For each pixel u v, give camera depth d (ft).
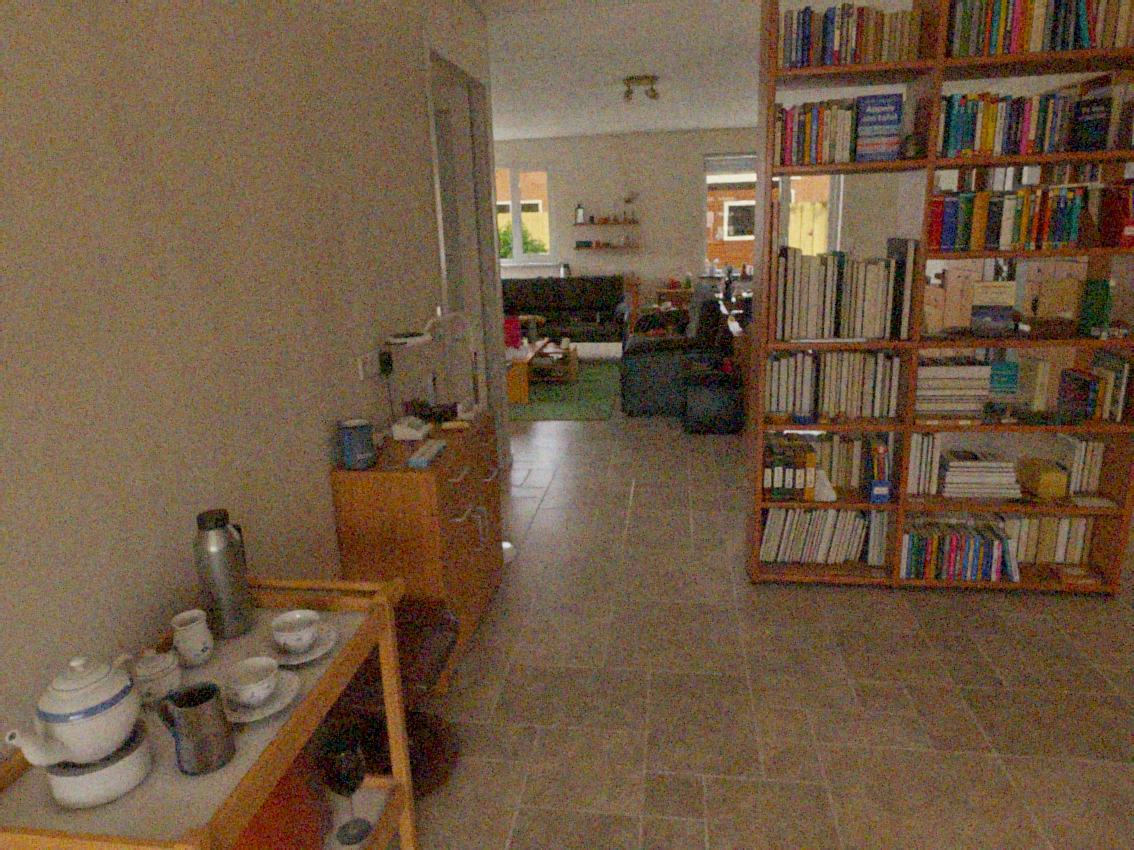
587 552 11.597
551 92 21.884
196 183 5.535
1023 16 8.202
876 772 6.821
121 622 4.798
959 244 8.879
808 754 7.080
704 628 9.323
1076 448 9.723
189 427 5.463
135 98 4.908
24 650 4.083
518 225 34.709
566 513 13.189
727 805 6.500
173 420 5.289
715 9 13.822
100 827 3.476
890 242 9.787
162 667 4.337
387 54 9.183
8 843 3.339
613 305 28.161
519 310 28.958
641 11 13.777
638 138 32.776
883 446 9.636
